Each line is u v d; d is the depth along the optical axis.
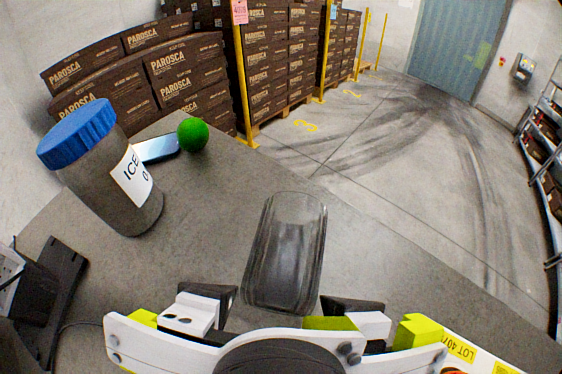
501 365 0.075
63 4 0.610
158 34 0.891
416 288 0.168
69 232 0.210
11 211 0.261
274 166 0.289
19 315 0.075
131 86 0.745
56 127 0.121
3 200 0.237
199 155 0.310
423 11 2.344
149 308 0.160
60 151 0.101
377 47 3.441
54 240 0.190
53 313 0.121
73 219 0.226
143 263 0.192
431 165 1.541
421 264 0.185
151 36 0.866
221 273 0.190
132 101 0.790
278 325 0.157
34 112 0.652
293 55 1.542
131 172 0.176
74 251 0.182
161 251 0.203
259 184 0.267
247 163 0.294
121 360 0.052
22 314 0.079
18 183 0.342
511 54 1.531
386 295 0.168
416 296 0.162
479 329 0.120
